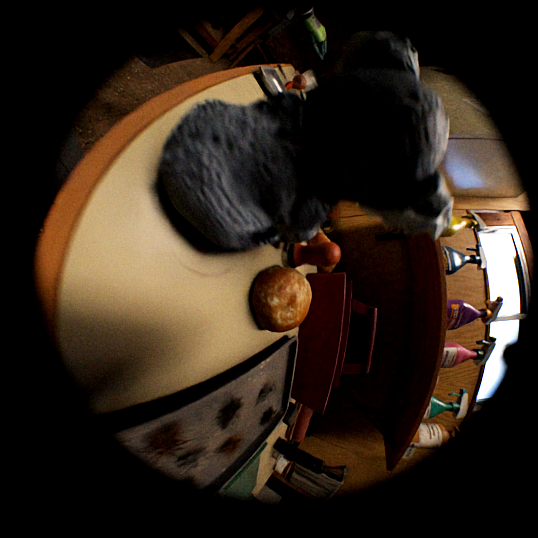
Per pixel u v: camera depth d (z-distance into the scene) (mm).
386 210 56
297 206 68
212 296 97
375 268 419
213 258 100
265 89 147
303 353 239
